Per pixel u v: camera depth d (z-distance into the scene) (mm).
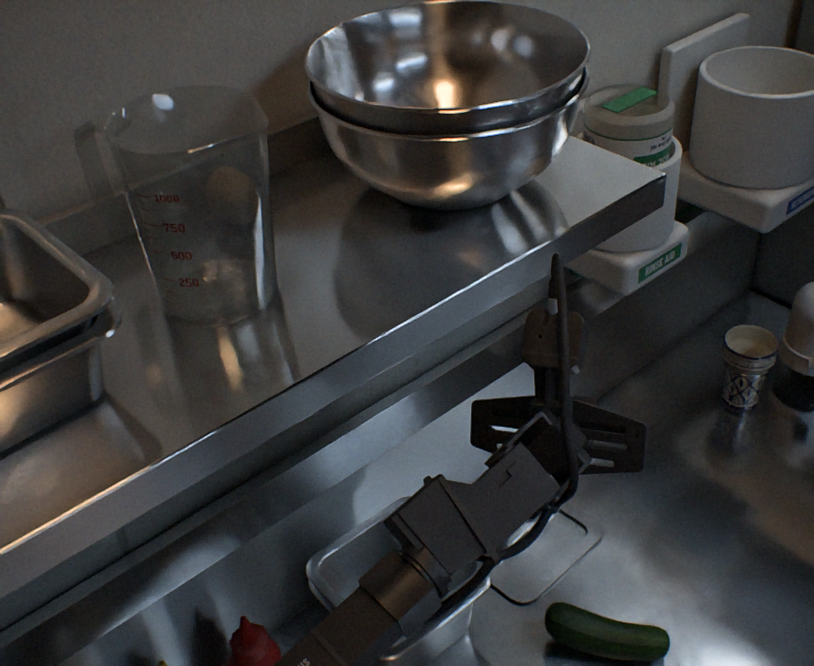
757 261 1681
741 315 1657
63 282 644
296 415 664
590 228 810
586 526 1295
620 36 1193
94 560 982
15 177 753
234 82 849
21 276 702
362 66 885
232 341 693
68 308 654
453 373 1212
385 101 896
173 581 1000
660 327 1548
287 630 1195
